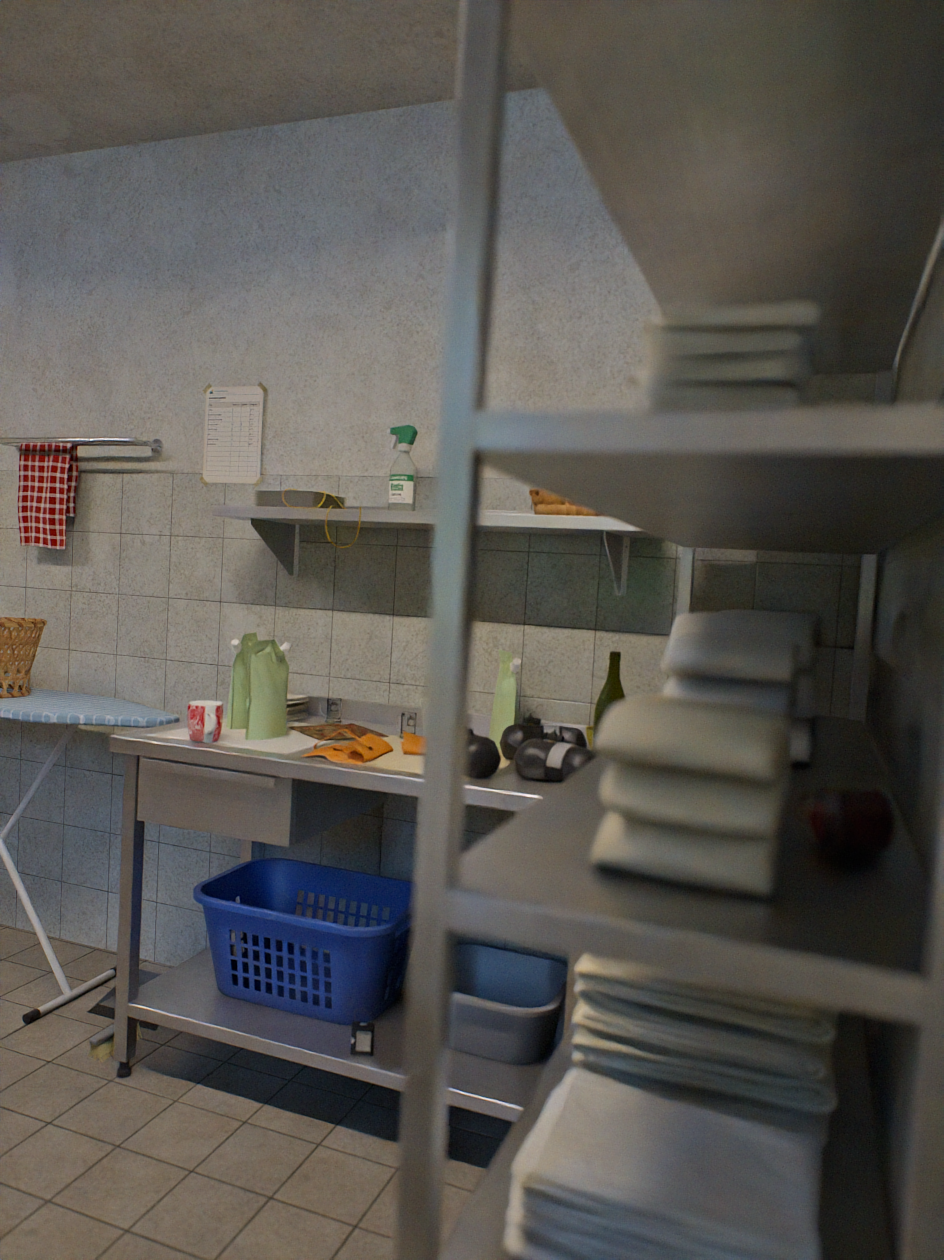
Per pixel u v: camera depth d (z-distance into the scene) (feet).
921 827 3.560
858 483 2.802
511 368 8.282
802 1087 3.841
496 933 2.601
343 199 8.821
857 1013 5.081
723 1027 3.997
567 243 8.064
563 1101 3.483
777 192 3.944
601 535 7.888
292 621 9.142
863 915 2.641
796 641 4.821
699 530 5.331
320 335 8.956
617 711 2.924
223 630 9.434
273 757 6.918
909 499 3.150
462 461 2.580
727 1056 3.882
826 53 2.921
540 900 2.611
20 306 10.279
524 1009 6.806
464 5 2.535
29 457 9.964
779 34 2.836
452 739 2.618
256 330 9.210
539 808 3.678
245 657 8.101
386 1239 5.956
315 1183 6.460
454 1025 7.066
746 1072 3.872
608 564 8.002
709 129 3.441
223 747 7.189
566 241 8.067
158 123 9.174
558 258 8.097
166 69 8.160
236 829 7.134
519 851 3.075
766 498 3.382
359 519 7.743
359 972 7.287
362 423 8.827
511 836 3.250
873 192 3.891
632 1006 4.121
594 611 8.060
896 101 3.176
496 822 8.447
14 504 10.370
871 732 6.528
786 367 2.654
